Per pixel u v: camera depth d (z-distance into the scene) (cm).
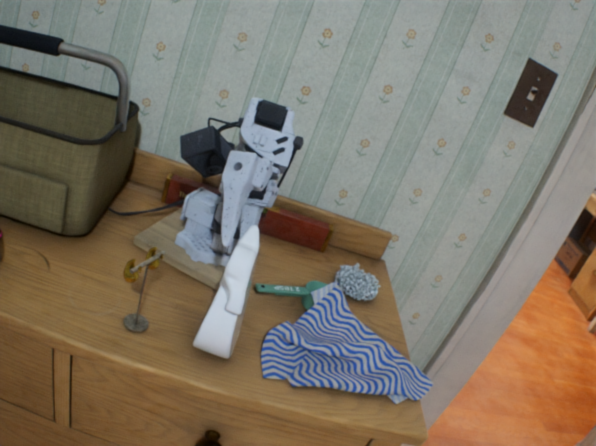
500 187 83.8
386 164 82.3
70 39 71.9
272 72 75.2
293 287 64.8
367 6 69.7
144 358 47.7
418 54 73.1
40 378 51.1
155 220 72.1
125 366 46.7
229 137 80.5
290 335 55.7
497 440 165.5
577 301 318.5
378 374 56.6
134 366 46.6
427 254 90.8
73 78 75.3
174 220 71.4
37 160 53.4
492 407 183.3
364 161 82.2
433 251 90.5
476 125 78.4
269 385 51.0
